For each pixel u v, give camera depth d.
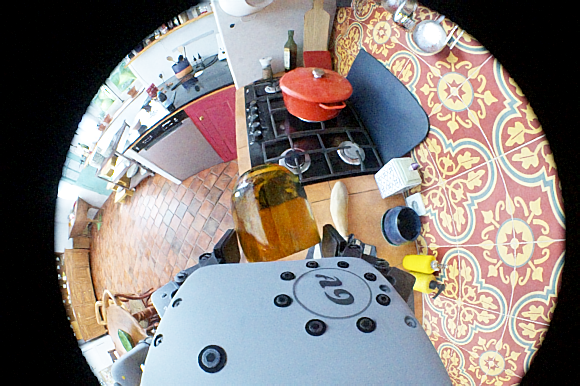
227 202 1.317
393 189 0.438
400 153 0.431
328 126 0.517
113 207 1.084
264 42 0.297
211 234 1.281
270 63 0.425
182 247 1.237
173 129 0.634
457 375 0.223
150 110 0.444
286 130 0.501
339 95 0.349
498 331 0.127
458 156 0.234
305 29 0.265
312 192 0.497
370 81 0.374
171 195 1.254
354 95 0.500
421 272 0.445
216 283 0.052
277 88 0.515
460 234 0.300
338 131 0.499
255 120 0.475
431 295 0.455
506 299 0.129
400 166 0.381
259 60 0.399
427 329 0.469
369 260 0.097
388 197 0.523
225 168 1.340
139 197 1.188
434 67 0.132
